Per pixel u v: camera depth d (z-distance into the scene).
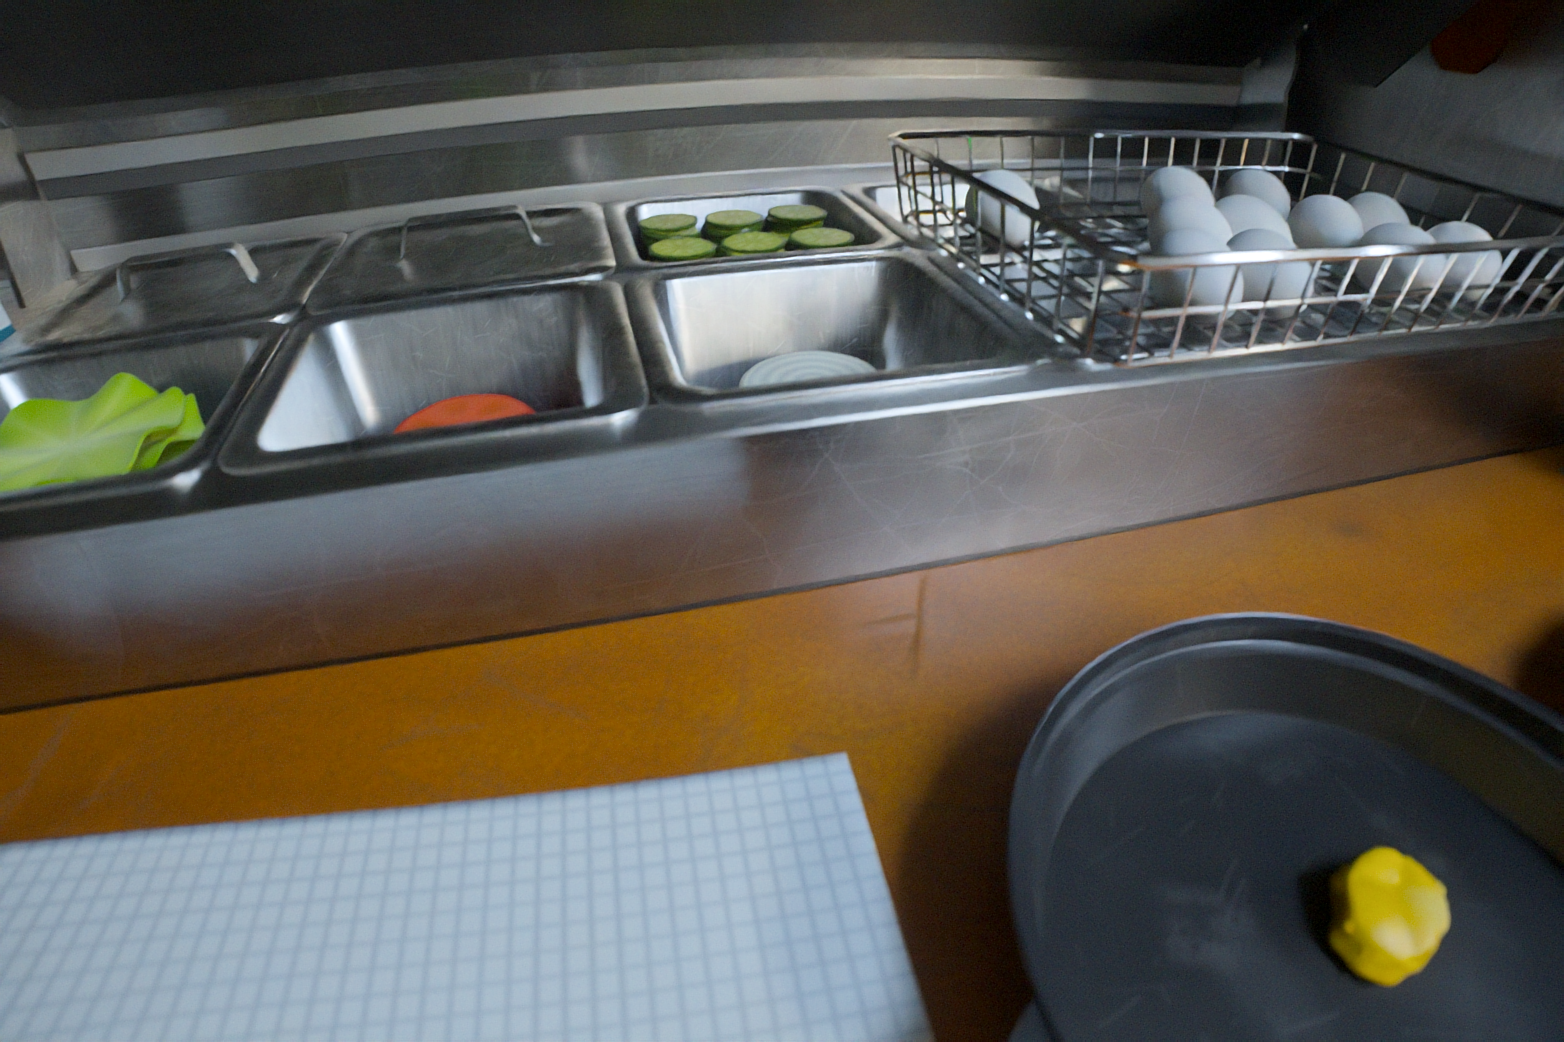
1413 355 0.391
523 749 0.296
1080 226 0.582
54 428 0.349
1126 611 0.354
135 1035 0.205
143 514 0.274
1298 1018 0.206
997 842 0.263
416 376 0.438
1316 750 0.284
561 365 0.457
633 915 0.243
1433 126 0.535
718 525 0.339
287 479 0.291
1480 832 0.251
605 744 0.298
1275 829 0.257
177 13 0.382
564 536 0.323
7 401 0.378
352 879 0.249
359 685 0.319
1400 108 0.557
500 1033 0.211
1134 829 0.261
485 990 0.221
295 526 0.291
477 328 0.434
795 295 0.470
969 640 0.342
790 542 0.354
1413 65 0.540
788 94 0.575
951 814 0.273
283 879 0.247
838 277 0.471
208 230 0.525
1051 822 0.257
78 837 0.255
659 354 0.366
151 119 0.478
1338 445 0.415
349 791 0.277
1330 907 0.233
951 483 0.358
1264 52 0.608
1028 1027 0.179
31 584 0.273
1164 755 0.286
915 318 0.466
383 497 0.293
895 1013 0.217
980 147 0.636
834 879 0.253
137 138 0.481
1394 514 0.412
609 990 0.223
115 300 0.454
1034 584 0.370
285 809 0.270
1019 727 0.303
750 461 0.325
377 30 0.436
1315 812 0.262
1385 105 0.568
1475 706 0.264
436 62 0.482
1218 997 0.213
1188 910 0.236
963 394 0.341
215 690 0.314
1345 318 0.551
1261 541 0.394
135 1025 0.207
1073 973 0.222
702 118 0.572
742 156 0.597
